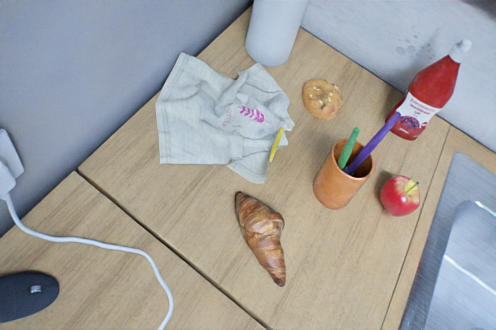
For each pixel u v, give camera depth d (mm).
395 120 588
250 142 730
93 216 607
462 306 844
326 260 647
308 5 912
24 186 573
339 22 893
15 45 433
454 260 894
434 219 732
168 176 669
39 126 535
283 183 710
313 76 874
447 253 894
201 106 708
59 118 563
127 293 558
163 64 753
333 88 828
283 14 758
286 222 669
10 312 498
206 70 793
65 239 573
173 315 555
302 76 867
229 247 625
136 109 751
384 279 651
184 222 632
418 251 692
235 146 685
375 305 624
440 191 775
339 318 601
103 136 695
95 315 535
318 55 915
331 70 897
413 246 696
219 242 626
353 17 866
